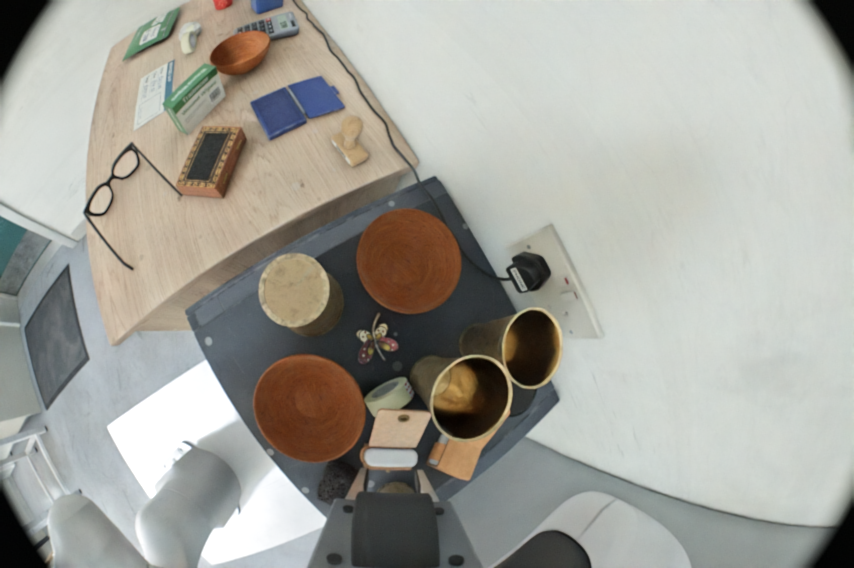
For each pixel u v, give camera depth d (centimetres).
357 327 32.2
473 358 24.2
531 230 30.5
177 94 22.5
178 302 31.9
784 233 7.1
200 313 25.8
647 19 8.2
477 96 25.4
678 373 19.9
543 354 28.6
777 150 5.5
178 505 18.4
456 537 8.3
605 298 25.6
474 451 31.7
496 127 26.1
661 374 22.0
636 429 28.2
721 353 14.7
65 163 28.8
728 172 9.8
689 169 12.5
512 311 39.4
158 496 17.4
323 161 36.6
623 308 23.9
